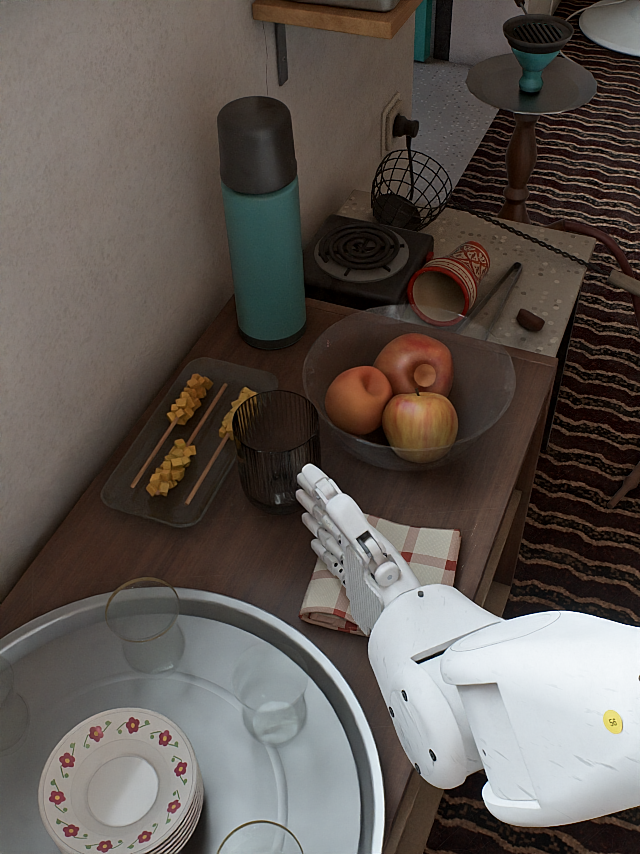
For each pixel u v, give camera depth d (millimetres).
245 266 951
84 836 623
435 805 1090
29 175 731
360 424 874
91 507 884
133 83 831
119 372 943
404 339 916
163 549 848
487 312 1184
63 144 761
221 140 866
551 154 2226
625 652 443
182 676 754
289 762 703
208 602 789
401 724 586
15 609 809
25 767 706
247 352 1028
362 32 967
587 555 1429
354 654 768
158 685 750
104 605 792
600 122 2323
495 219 1324
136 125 853
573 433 1604
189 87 923
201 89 946
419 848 1057
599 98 2407
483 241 1289
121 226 875
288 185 902
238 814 677
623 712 426
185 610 796
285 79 1119
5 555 838
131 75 825
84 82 765
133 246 904
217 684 749
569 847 1133
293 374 1001
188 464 906
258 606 803
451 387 926
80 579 828
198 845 662
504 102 1305
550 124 2323
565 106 1292
